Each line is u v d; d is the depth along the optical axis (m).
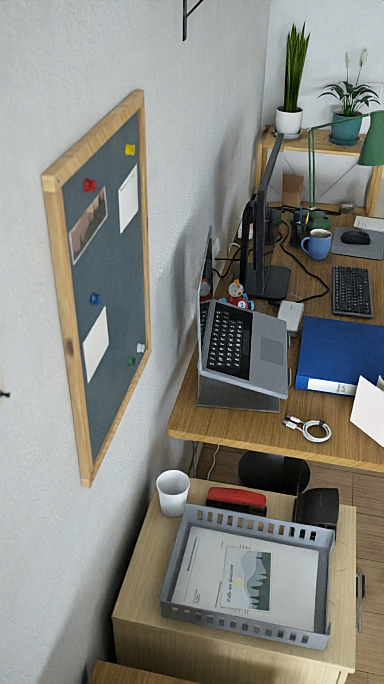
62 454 0.967
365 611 1.970
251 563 1.405
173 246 1.544
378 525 2.236
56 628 1.058
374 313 1.997
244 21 2.162
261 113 3.125
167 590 1.339
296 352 1.823
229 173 2.319
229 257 2.277
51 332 0.856
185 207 1.621
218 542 1.449
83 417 0.989
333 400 1.656
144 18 1.066
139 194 1.146
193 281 1.889
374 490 2.365
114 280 1.069
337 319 1.966
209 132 1.806
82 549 1.143
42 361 0.840
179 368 1.862
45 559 0.958
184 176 1.556
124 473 1.375
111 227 1.013
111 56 0.935
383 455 1.500
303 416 1.604
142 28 1.062
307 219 2.276
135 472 1.480
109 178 0.970
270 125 3.167
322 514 1.446
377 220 2.535
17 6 0.646
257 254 1.780
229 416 1.599
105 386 1.104
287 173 3.291
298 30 2.892
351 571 1.404
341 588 1.369
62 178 0.778
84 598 1.201
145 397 1.473
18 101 0.676
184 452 2.189
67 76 0.791
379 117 2.081
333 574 1.397
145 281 1.265
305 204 3.304
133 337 1.246
